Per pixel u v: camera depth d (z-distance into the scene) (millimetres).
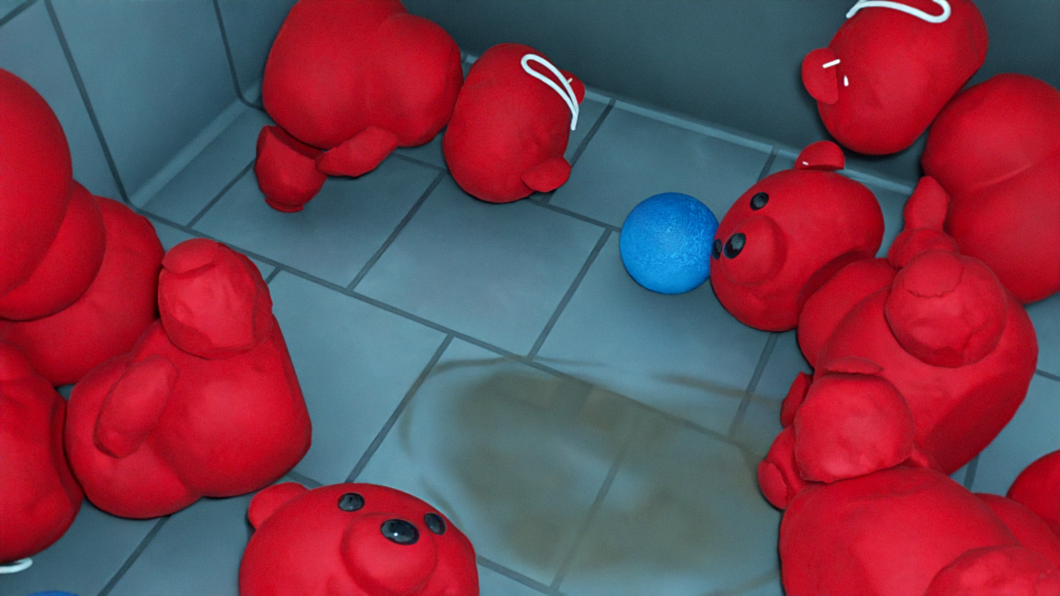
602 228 553
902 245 420
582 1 586
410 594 346
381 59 500
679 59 584
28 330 428
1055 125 435
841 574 342
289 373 398
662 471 453
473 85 507
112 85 520
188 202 565
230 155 590
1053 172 430
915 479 352
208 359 383
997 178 442
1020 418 474
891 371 396
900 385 394
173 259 365
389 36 503
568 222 556
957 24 443
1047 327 510
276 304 517
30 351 429
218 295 365
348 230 551
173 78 560
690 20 563
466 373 489
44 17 468
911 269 369
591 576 421
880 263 445
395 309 515
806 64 460
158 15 533
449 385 485
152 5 527
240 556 427
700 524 437
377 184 575
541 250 542
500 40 632
